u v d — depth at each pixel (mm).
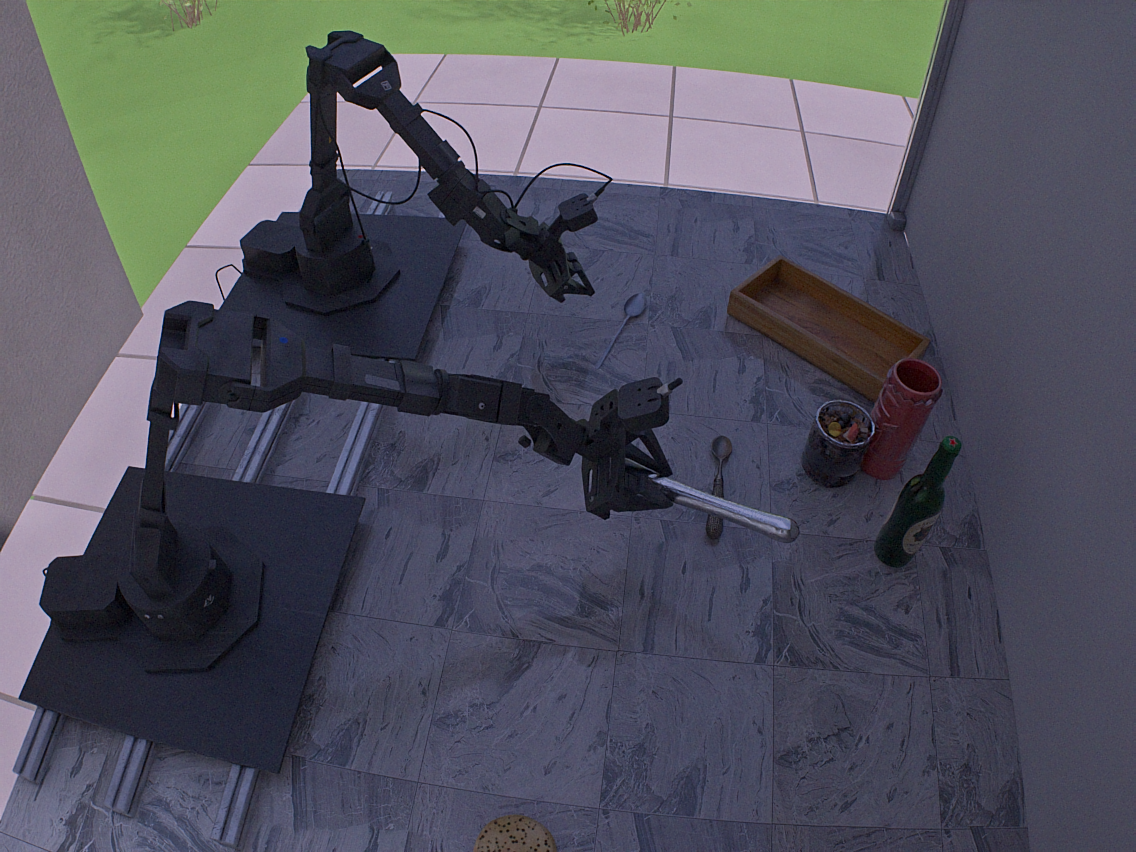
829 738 865
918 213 1428
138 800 793
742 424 1175
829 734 868
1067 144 845
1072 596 783
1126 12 689
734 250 1454
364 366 741
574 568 1016
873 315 1277
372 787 828
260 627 914
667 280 1392
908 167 1435
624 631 958
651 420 797
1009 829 778
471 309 1339
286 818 799
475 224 1102
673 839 795
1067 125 843
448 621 965
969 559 1019
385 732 871
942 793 814
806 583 1000
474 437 1156
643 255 1439
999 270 1055
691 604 982
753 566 1017
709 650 941
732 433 1164
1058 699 774
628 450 932
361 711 887
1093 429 778
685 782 836
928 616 965
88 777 808
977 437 1101
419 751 857
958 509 1073
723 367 1252
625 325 1314
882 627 957
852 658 930
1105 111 750
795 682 912
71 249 2171
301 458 1129
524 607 979
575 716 888
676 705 896
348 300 1287
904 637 947
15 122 1799
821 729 873
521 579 1005
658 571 1013
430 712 888
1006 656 921
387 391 736
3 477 1978
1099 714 687
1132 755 615
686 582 1003
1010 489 975
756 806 816
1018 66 975
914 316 1343
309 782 828
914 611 970
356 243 1269
